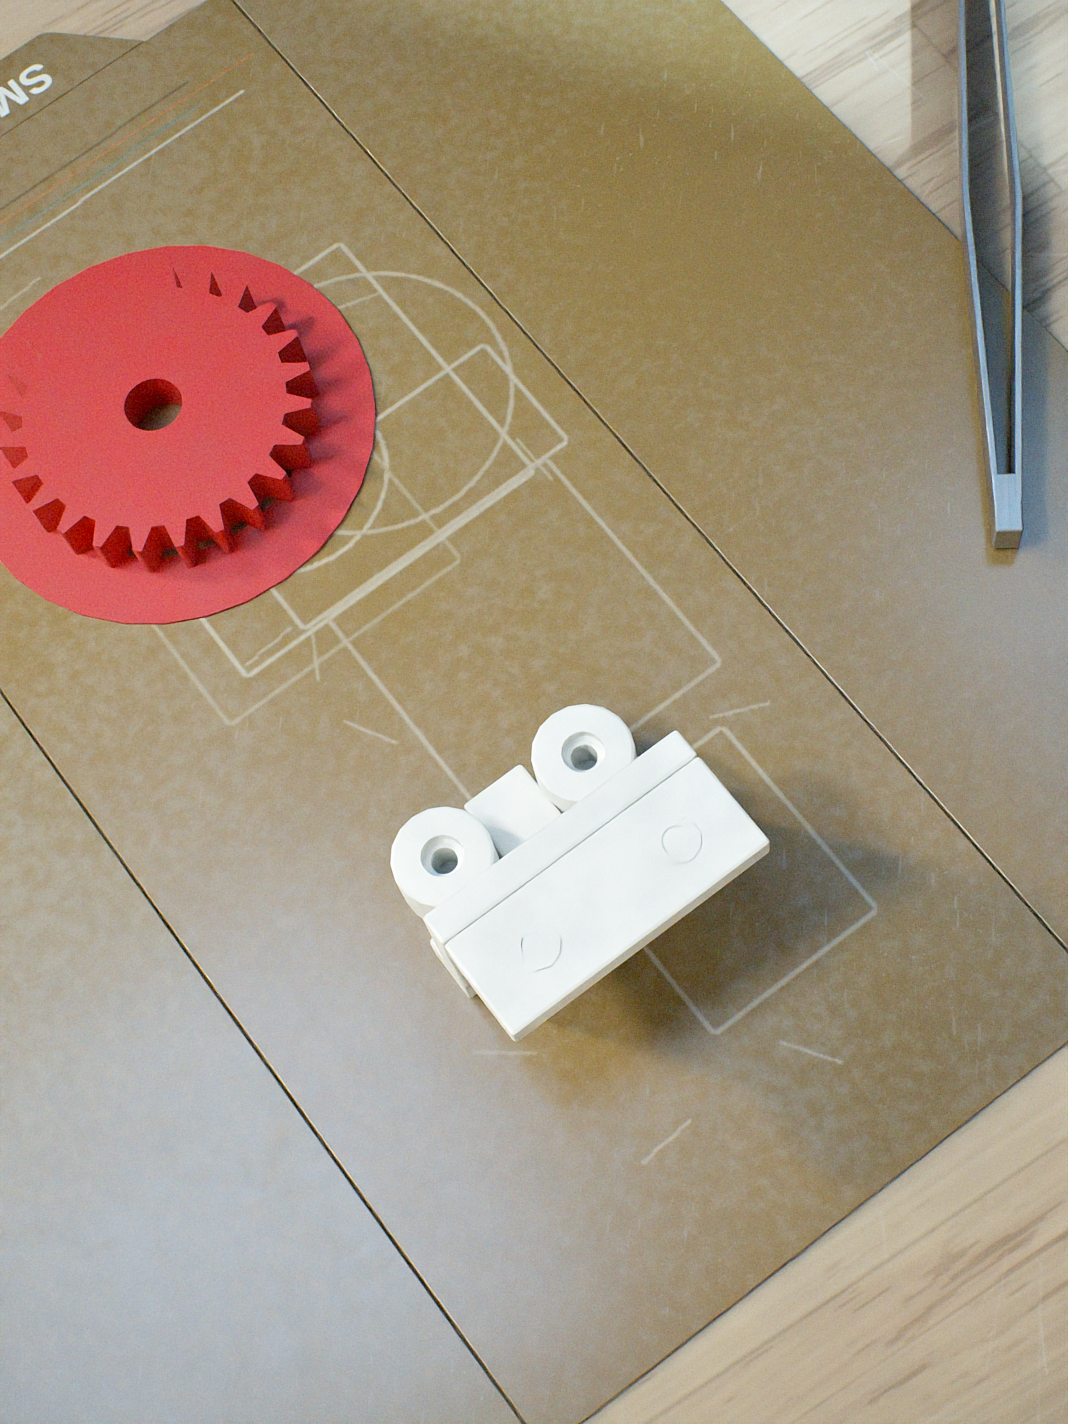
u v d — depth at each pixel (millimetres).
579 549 374
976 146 394
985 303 382
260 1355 336
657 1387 330
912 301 384
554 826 323
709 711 363
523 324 390
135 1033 354
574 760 357
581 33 409
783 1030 344
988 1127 338
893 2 406
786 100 400
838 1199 335
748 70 403
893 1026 343
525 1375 331
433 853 349
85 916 361
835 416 378
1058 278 384
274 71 412
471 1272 337
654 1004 348
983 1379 326
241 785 366
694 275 390
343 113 408
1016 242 378
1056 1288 329
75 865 364
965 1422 324
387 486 382
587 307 390
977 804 353
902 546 369
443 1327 335
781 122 398
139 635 377
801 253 389
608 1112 343
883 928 348
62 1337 339
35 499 377
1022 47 400
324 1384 333
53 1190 347
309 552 378
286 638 374
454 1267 337
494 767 363
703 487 376
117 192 407
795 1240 334
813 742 359
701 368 384
